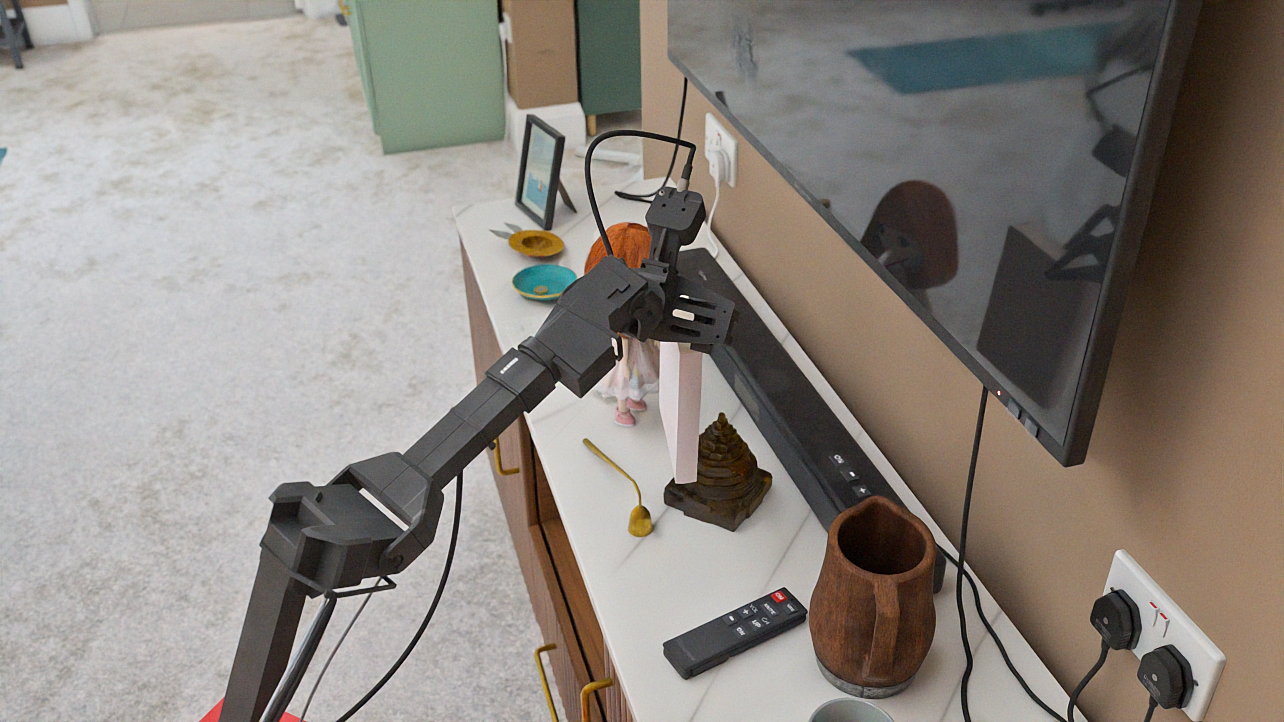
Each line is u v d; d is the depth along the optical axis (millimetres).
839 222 1316
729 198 2035
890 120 1152
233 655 2190
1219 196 898
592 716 1577
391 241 3624
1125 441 1065
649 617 1289
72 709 2086
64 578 2371
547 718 2056
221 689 2121
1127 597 1082
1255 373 893
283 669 867
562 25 3980
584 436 1572
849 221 1287
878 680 1136
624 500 1458
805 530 1407
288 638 858
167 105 4657
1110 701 1161
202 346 3117
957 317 1090
